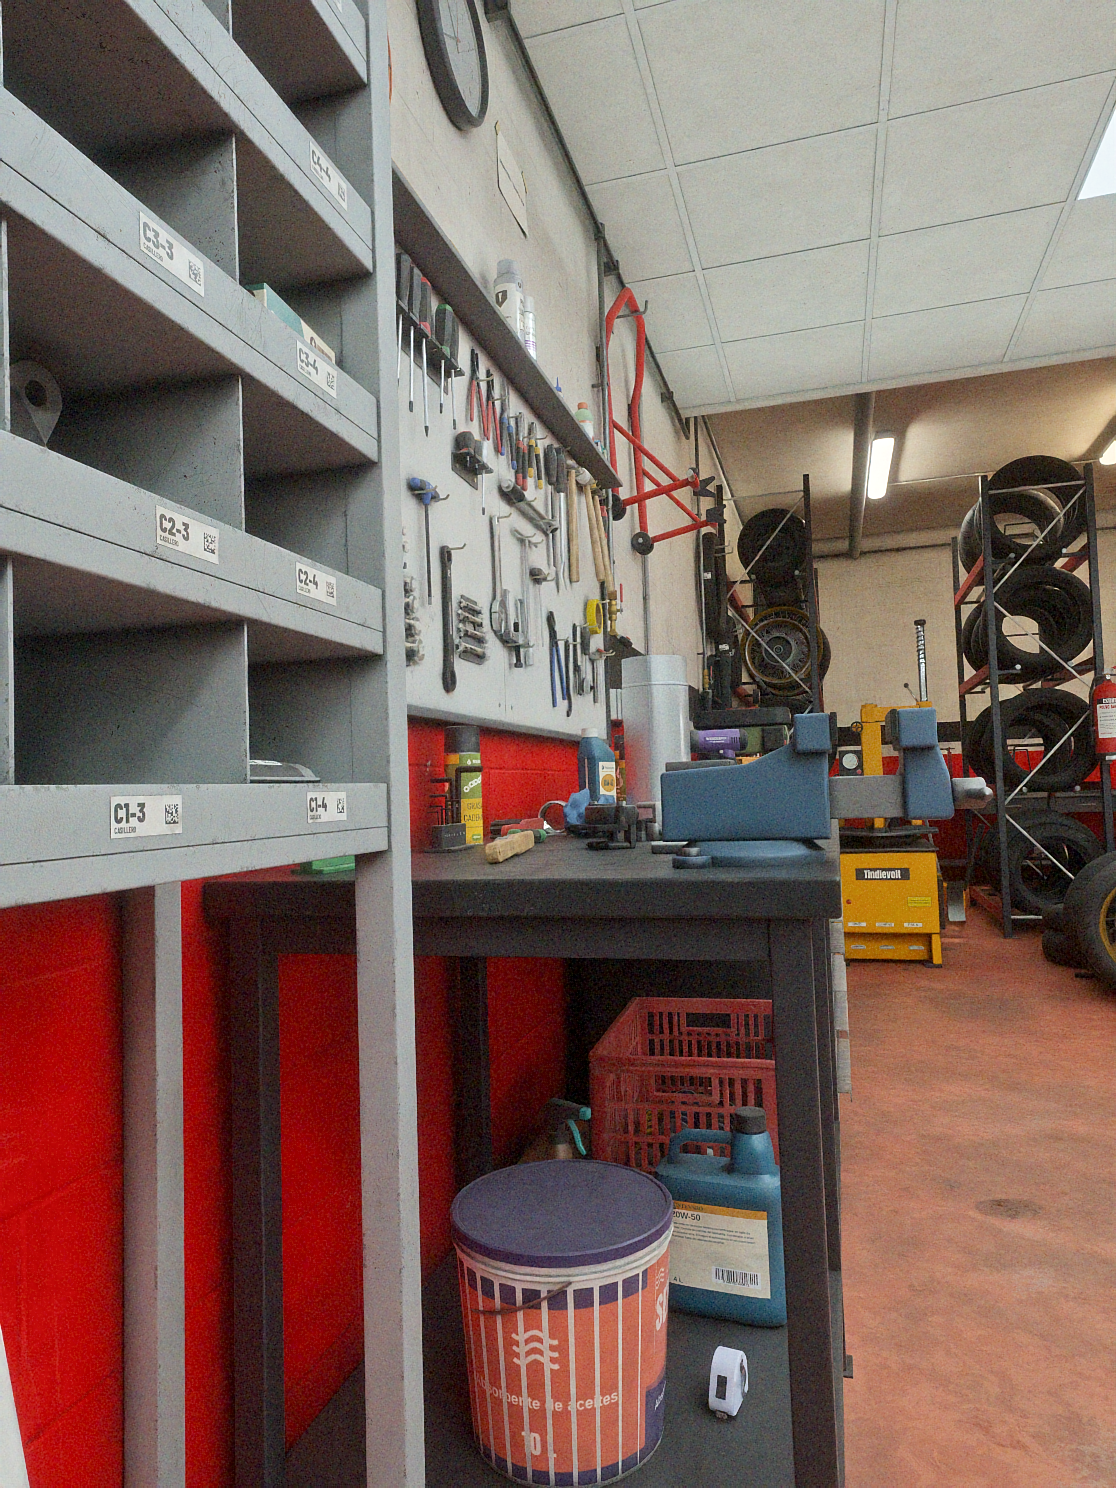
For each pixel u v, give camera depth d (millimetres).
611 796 1859
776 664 6339
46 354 674
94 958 939
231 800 667
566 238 2863
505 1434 1119
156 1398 942
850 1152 2479
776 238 3300
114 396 743
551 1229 1153
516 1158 2081
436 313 1756
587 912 975
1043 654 5748
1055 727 6357
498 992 2018
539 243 2578
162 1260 953
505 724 2045
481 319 1921
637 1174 1307
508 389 2160
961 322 3954
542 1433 1099
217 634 711
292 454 881
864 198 3095
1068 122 2780
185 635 718
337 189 858
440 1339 1410
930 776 1039
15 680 760
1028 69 2567
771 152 2855
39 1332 862
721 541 6407
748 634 6931
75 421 752
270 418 797
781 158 2883
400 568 938
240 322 705
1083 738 5816
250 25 854
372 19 937
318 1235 1306
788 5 2328
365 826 854
